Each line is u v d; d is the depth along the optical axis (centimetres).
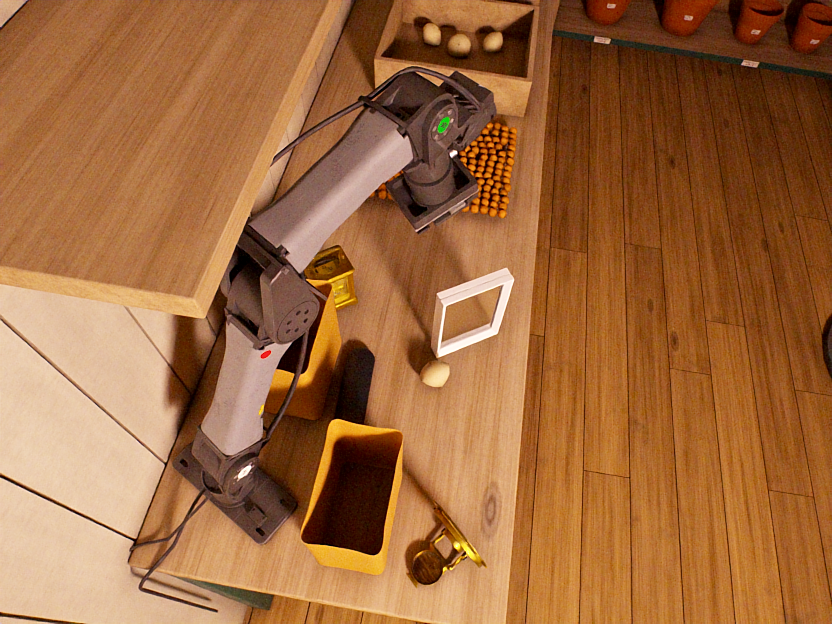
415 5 140.8
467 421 91.6
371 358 94.9
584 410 175.7
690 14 249.6
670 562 153.6
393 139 56.7
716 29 266.3
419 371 95.7
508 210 115.3
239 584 77.6
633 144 238.8
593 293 198.2
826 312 199.6
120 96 40.7
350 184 55.9
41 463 57.7
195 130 39.3
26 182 36.1
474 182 74.7
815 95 264.1
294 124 119.7
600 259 206.1
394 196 75.5
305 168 118.2
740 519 160.6
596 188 224.3
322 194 55.4
